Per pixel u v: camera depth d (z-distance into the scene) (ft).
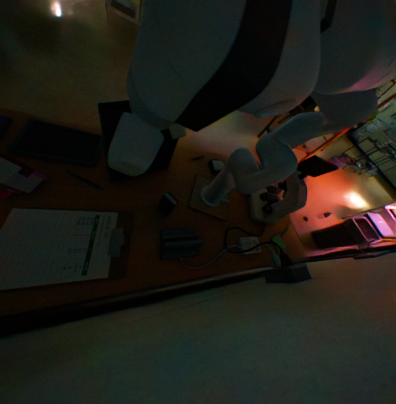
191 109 0.429
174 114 0.475
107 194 1.880
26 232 1.398
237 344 0.469
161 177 2.342
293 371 0.322
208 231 2.217
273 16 0.266
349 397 0.247
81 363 0.520
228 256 2.151
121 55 8.155
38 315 2.208
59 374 0.473
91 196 1.793
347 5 0.508
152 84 0.384
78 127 2.172
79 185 1.798
